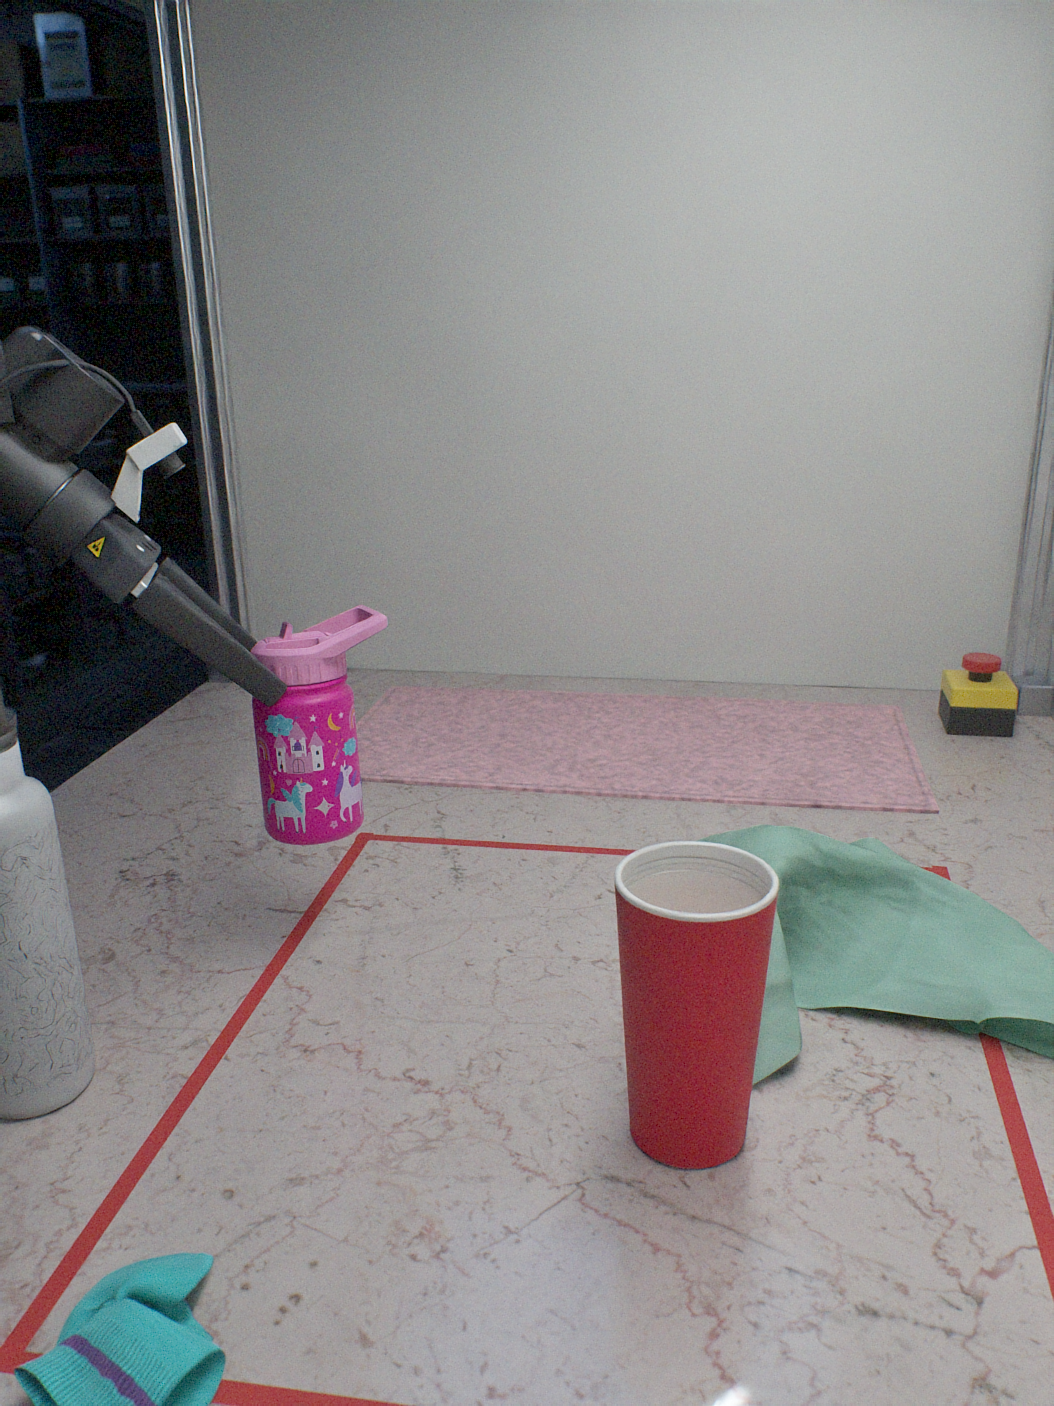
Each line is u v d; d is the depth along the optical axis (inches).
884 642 54.93
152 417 224.38
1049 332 48.78
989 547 52.65
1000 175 47.68
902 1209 24.02
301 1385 20.36
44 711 145.92
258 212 53.37
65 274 224.84
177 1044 29.83
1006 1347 20.84
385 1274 22.65
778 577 54.78
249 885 37.93
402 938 34.60
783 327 51.07
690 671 57.08
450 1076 28.40
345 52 50.46
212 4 50.76
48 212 218.59
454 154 51.07
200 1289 22.39
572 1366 20.63
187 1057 29.30
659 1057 24.26
